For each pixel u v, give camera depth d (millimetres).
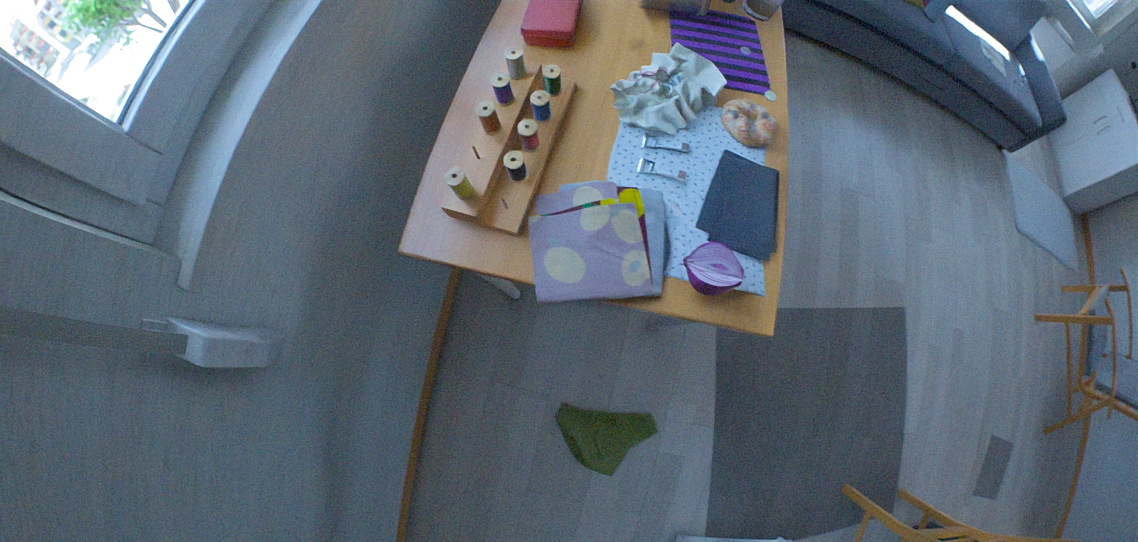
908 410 1174
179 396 295
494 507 1141
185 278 287
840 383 1205
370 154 640
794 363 1222
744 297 523
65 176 147
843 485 1130
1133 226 768
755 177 546
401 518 1080
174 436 280
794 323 1248
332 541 661
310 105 447
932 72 1221
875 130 1401
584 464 1168
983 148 1413
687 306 521
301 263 521
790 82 1436
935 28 1046
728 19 616
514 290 1150
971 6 1081
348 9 440
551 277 519
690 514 1131
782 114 580
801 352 1229
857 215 1323
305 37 358
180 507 268
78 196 170
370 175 660
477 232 542
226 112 324
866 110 1421
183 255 293
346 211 614
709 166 559
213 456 346
